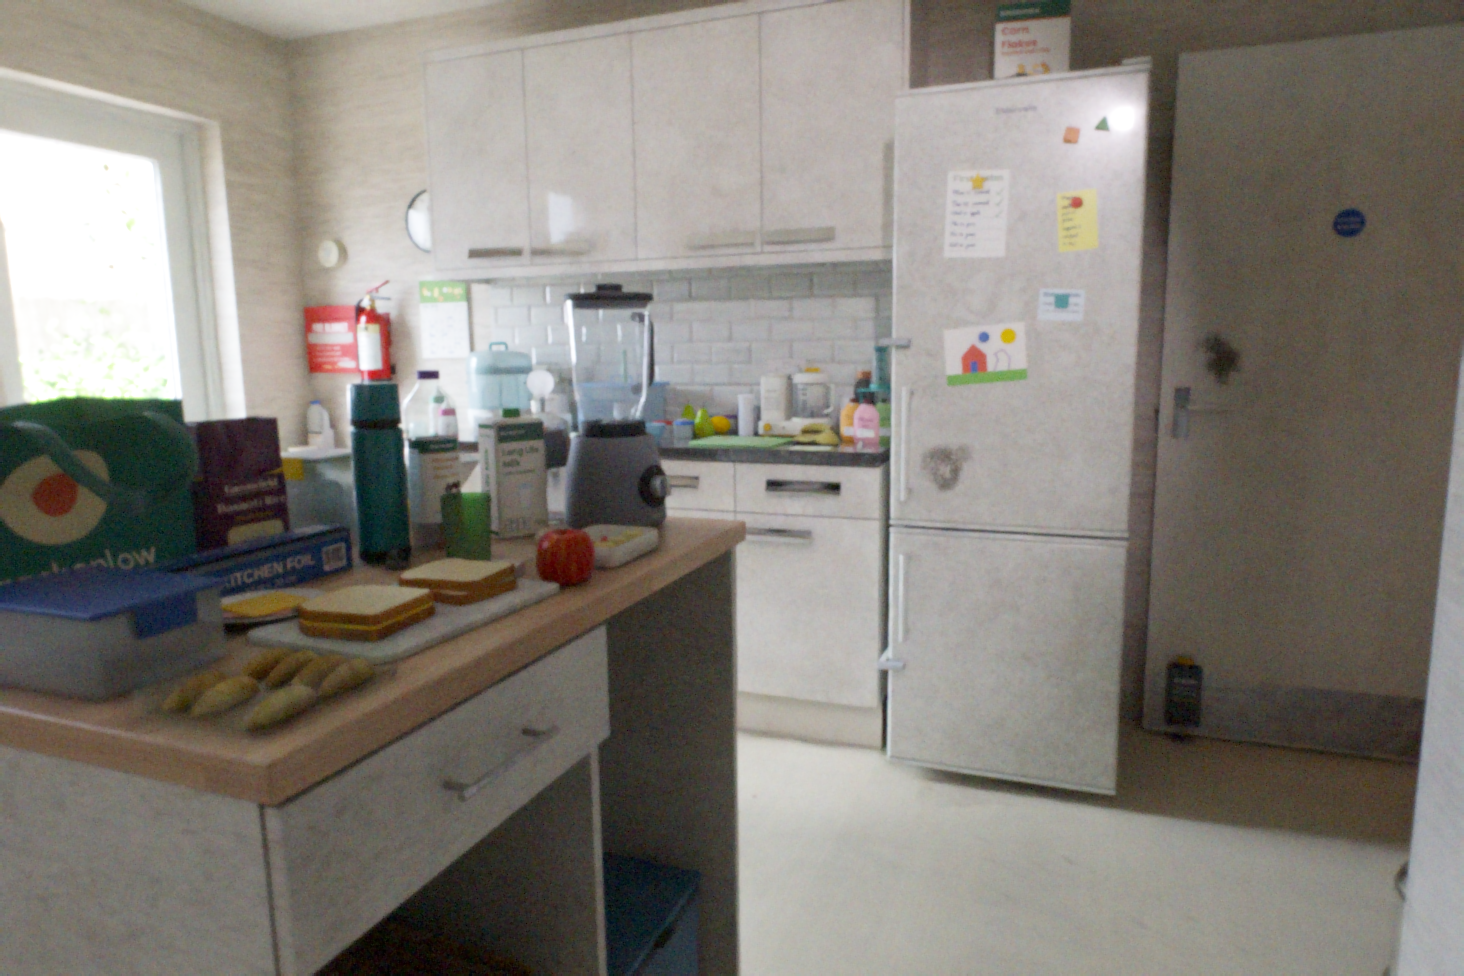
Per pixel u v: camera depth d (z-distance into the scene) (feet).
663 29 9.538
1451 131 7.823
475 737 2.970
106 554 3.506
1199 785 8.272
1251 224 8.452
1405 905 4.849
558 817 3.915
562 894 3.966
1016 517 7.800
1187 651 9.169
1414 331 8.119
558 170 10.204
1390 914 6.370
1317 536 8.616
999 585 7.932
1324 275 8.303
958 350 7.776
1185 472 8.946
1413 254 8.042
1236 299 8.581
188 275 11.947
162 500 3.356
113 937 2.560
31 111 10.103
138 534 3.646
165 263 11.675
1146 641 9.304
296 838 2.301
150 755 2.370
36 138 10.184
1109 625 7.651
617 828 5.776
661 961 4.876
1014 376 7.642
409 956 4.033
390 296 12.559
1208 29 8.695
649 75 9.664
